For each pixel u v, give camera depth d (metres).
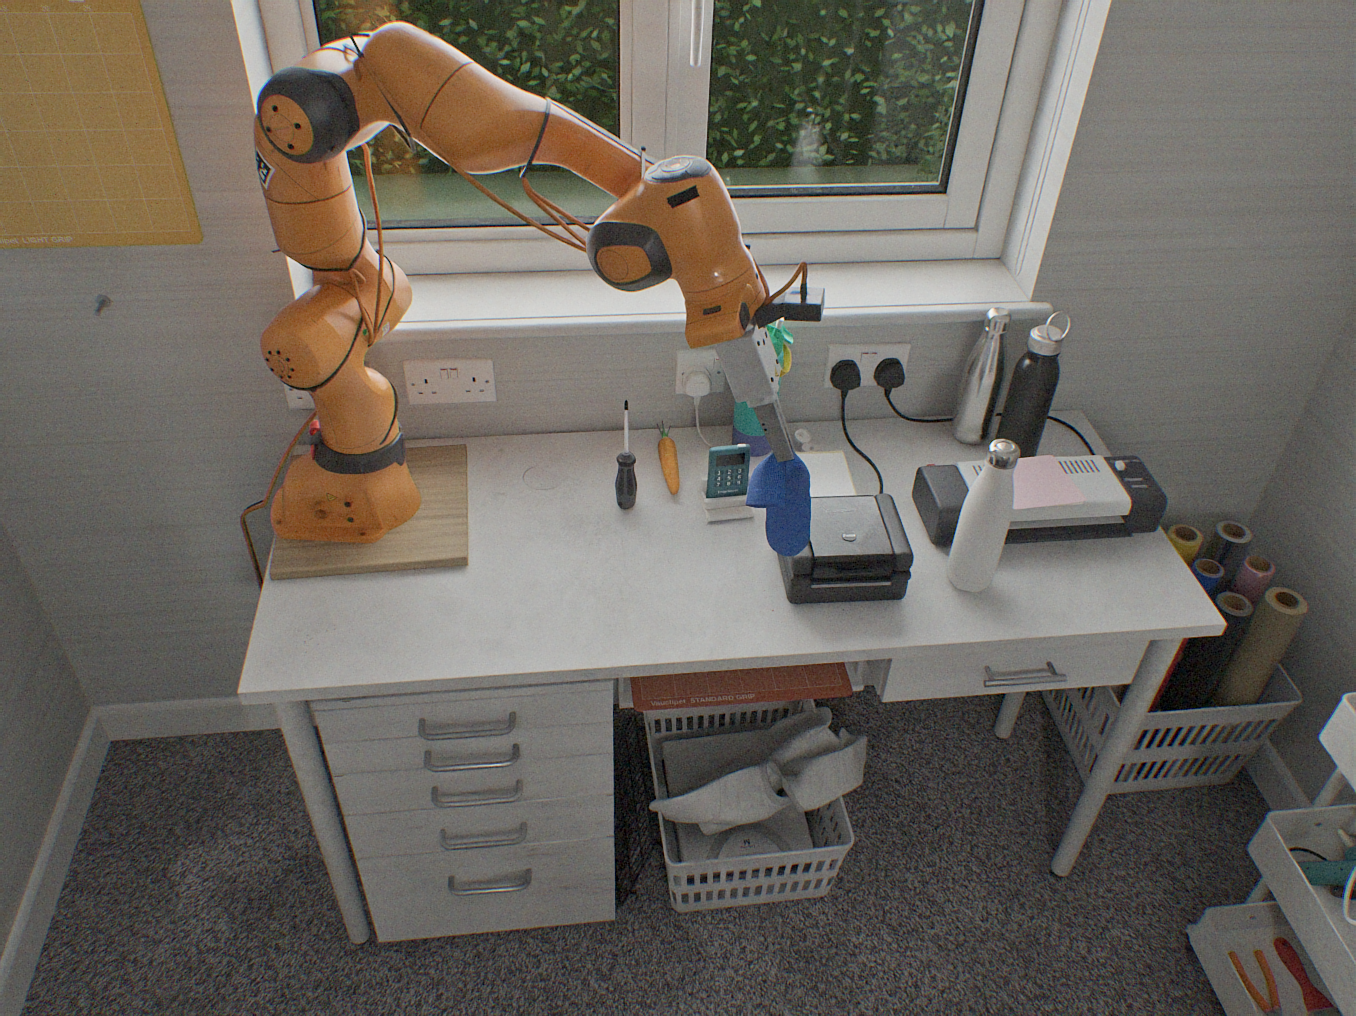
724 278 1.214
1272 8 1.619
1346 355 2.014
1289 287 1.946
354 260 1.449
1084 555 1.743
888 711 2.438
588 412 1.931
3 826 1.872
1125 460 1.807
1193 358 2.022
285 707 1.542
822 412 1.995
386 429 1.621
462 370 1.833
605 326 1.792
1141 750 2.166
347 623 1.574
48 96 1.483
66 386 1.771
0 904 1.849
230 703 2.276
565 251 1.891
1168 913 2.090
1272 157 1.777
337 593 1.619
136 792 2.207
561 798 1.755
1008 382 2.004
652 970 1.967
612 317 1.803
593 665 1.531
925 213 1.945
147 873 2.073
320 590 1.622
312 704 1.540
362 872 1.817
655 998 1.929
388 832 1.755
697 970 1.970
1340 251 1.910
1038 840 2.200
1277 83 1.696
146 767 2.253
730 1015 1.912
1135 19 1.604
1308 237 1.884
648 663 1.538
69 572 2.016
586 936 2.011
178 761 2.268
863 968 1.985
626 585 1.654
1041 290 1.885
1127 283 1.898
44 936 1.966
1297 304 1.972
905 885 2.114
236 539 2.015
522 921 1.977
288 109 1.217
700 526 1.762
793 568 1.582
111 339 1.727
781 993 1.945
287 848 2.126
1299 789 2.202
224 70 1.493
